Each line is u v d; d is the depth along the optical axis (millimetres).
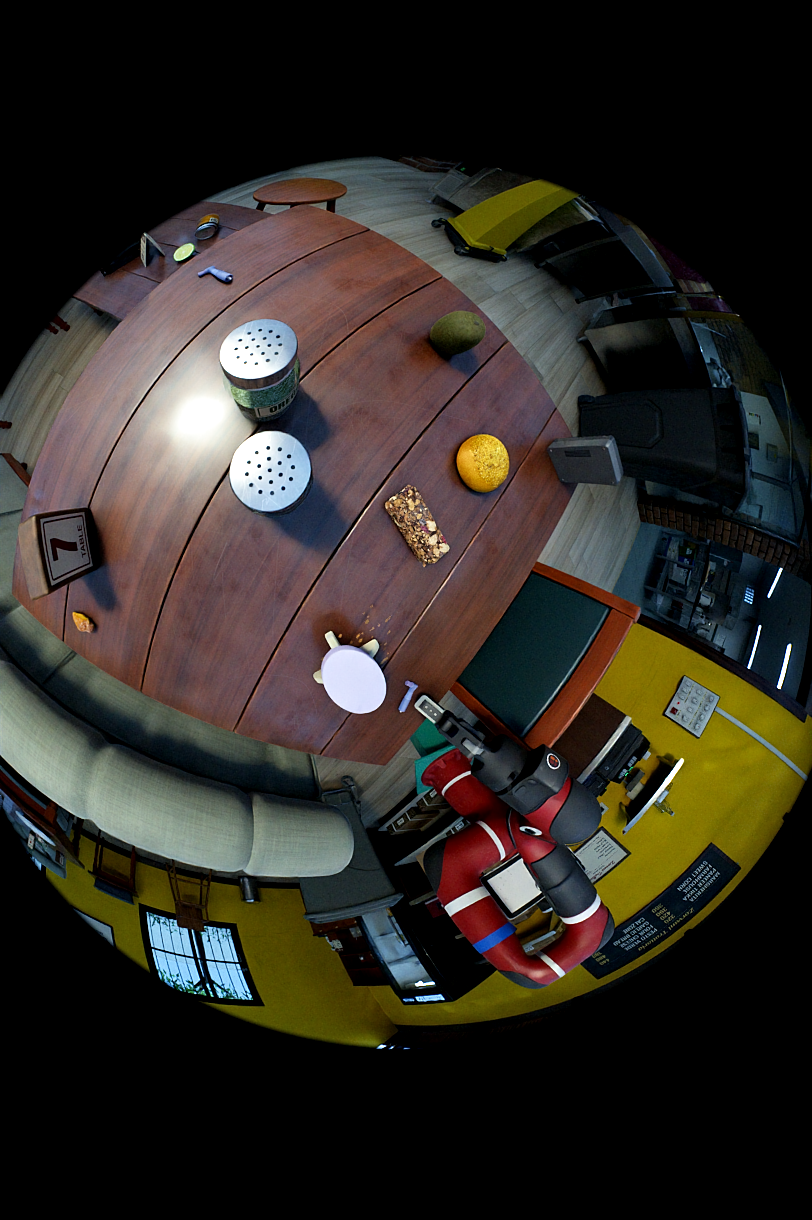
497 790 280
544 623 561
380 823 1882
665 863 466
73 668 214
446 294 188
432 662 380
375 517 274
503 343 243
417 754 1693
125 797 137
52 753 79
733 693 709
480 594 372
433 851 452
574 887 206
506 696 547
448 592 347
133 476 154
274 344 105
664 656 1313
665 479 984
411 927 963
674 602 4498
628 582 2352
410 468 269
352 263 134
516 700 526
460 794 651
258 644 268
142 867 878
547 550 1505
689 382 559
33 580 69
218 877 1509
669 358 548
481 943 193
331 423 221
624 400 892
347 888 761
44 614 123
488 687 588
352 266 137
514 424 298
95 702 221
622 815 979
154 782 185
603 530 1754
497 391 270
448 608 356
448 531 315
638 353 724
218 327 127
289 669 294
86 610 161
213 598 232
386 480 266
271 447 134
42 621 122
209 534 211
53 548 87
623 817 964
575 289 815
